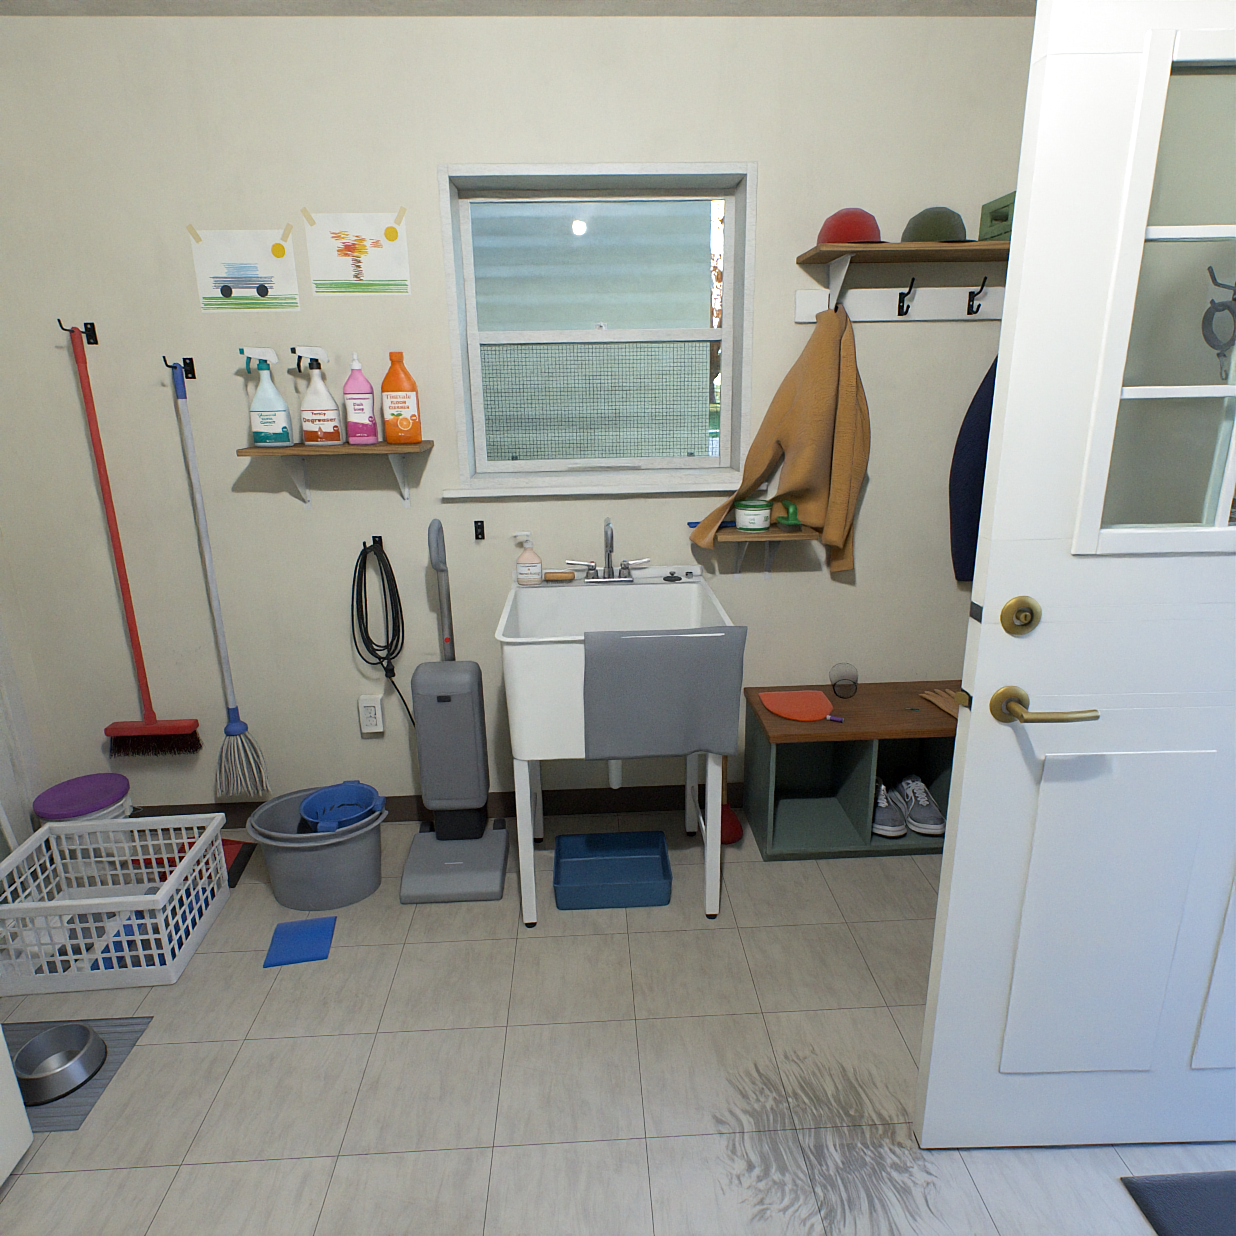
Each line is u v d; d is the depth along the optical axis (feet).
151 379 7.544
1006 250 6.933
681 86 7.072
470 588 8.264
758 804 8.263
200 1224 4.694
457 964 6.755
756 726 8.245
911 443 8.062
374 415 7.734
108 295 7.323
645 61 7.005
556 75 7.002
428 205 7.242
